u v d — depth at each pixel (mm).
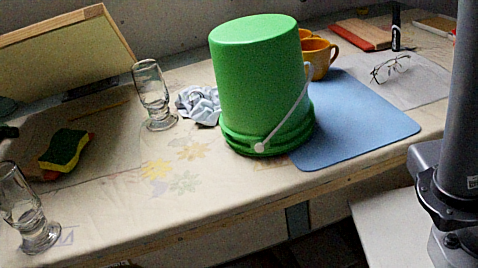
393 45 892
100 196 612
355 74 831
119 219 555
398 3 1274
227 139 651
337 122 672
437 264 459
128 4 1094
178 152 686
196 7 1161
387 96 725
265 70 549
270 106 579
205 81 942
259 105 577
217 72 592
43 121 922
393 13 850
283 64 554
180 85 949
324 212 658
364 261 1073
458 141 292
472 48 247
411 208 571
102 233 534
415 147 419
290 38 549
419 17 1102
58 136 717
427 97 695
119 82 1063
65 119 906
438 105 666
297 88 590
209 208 545
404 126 624
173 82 974
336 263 1069
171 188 600
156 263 601
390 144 595
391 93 732
